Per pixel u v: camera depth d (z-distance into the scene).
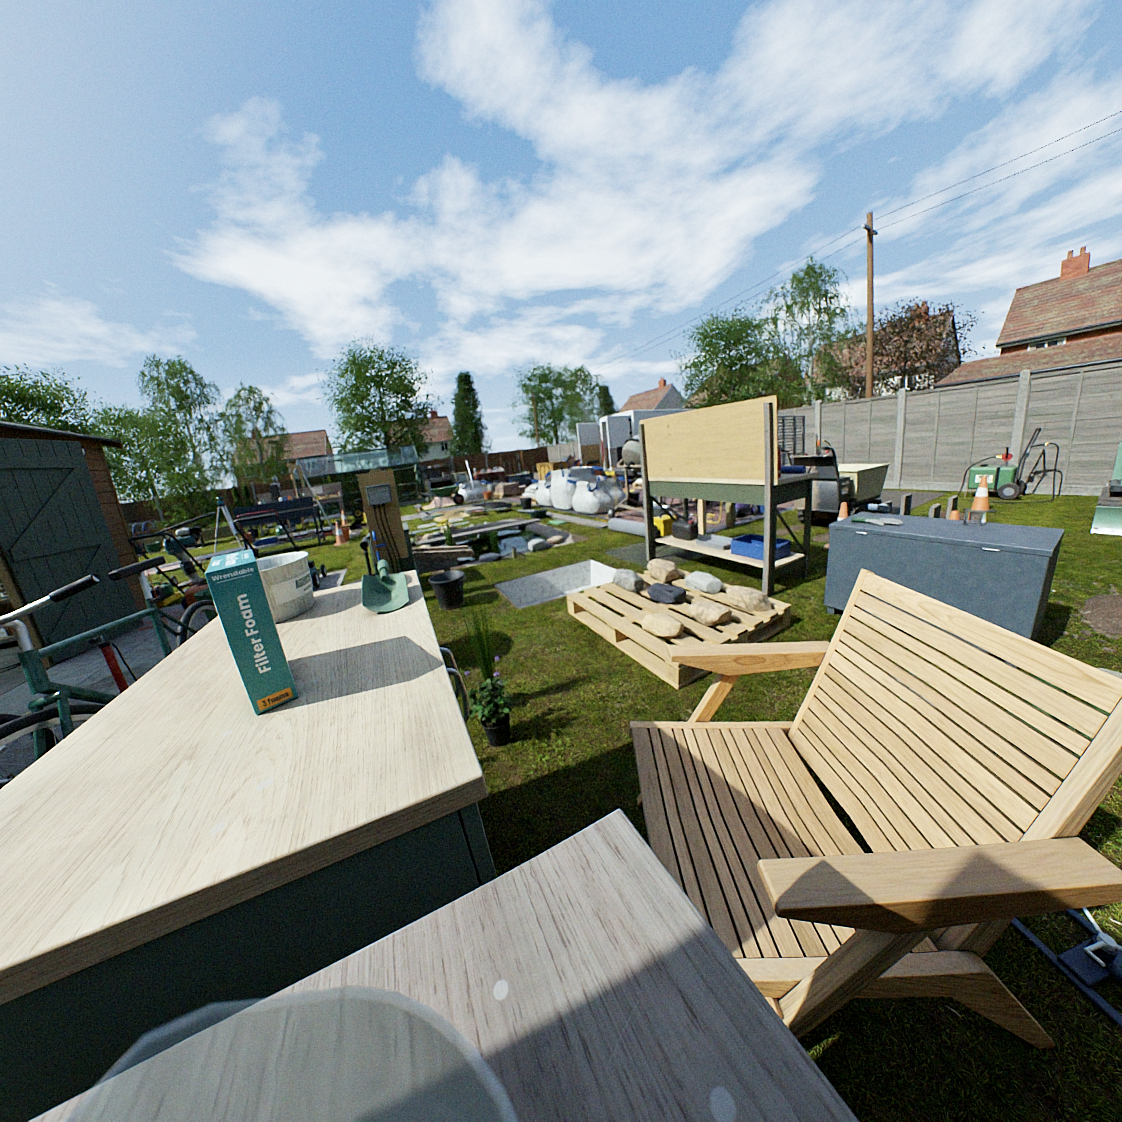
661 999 0.150
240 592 0.384
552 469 14.005
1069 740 0.416
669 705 1.598
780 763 0.873
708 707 1.017
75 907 0.196
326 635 0.625
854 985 0.403
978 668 0.560
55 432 2.754
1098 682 0.402
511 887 0.209
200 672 0.517
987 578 1.429
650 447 3.473
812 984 0.434
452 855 0.311
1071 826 0.401
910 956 0.466
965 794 0.525
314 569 4.419
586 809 1.133
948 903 0.360
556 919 0.189
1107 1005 0.507
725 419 2.625
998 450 4.922
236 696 0.445
